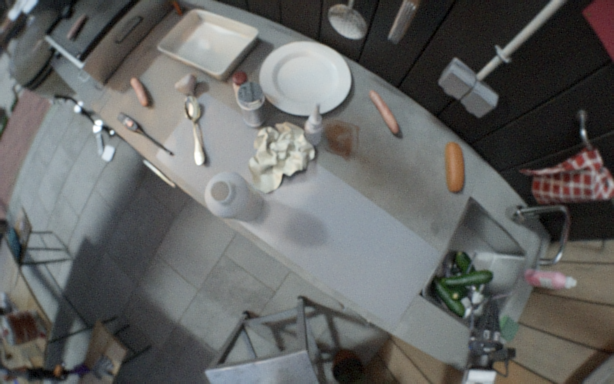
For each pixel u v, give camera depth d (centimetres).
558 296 47.9
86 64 55.5
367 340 142.5
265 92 64.9
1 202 158.4
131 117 67.1
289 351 77.1
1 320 47.0
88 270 149.4
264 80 65.5
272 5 63.2
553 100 29.6
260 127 65.4
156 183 156.5
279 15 66.5
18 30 51.4
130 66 69.8
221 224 152.8
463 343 57.3
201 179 63.9
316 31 65.2
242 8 71.2
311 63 67.6
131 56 70.4
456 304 65.8
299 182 63.4
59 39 58.3
